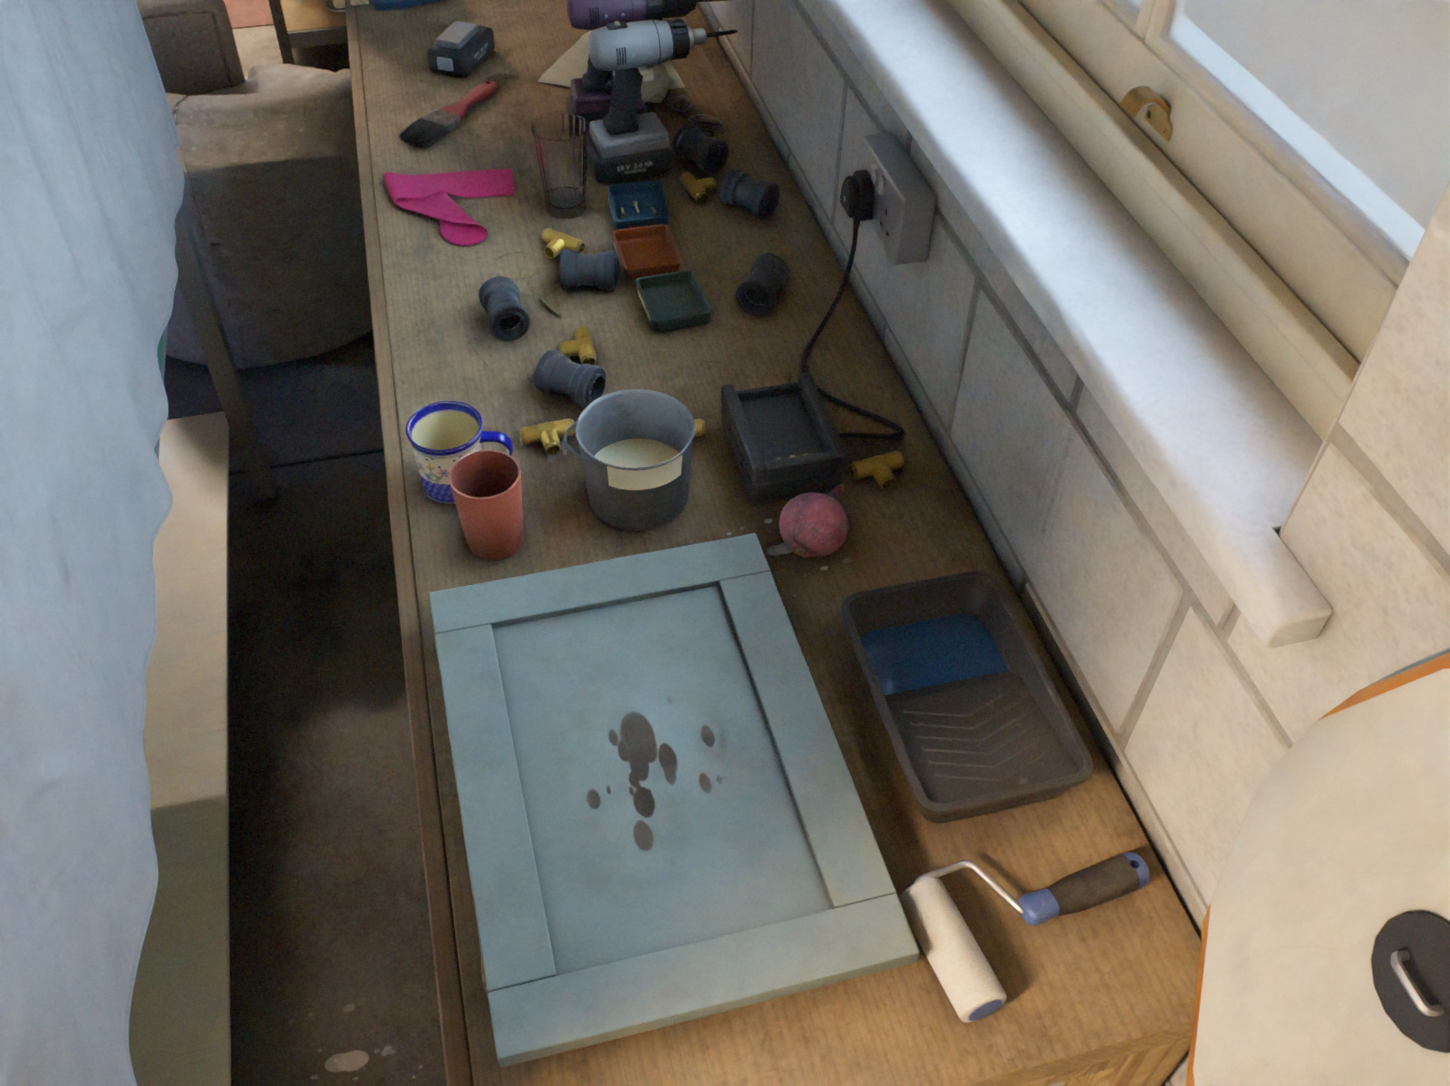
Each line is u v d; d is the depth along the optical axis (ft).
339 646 7.771
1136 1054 3.490
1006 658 4.102
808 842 3.519
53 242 4.009
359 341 9.853
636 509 4.411
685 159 6.298
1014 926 3.500
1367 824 1.736
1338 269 3.042
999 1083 3.266
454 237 5.755
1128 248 3.670
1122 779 3.847
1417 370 2.357
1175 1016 3.329
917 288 4.855
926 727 3.850
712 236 5.826
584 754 3.703
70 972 3.115
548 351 4.935
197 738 6.371
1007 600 4.114
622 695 3.853
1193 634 3.308
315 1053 6.045
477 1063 3.205
